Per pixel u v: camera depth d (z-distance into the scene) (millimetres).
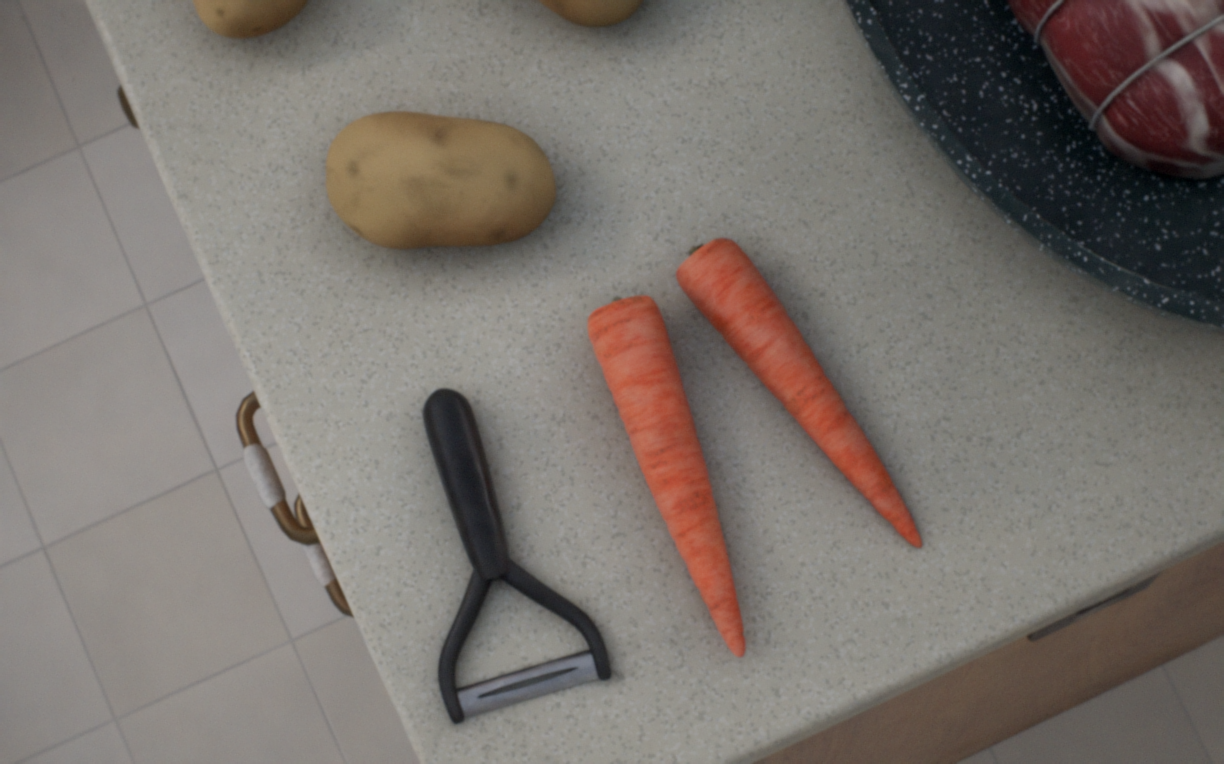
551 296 1259
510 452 1241
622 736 1208
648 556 1228
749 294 1227
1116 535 1227
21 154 2245
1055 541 1227
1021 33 1284
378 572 1228
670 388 1219
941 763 2034
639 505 1234
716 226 1266
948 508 1232
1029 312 1254
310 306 1260
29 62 2266
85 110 2254
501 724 1210
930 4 1289
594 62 1288
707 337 1253
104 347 2202
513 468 1239
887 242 1263
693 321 1255
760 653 1216
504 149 1231
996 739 2059
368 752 2117
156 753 2119
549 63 1288
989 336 1251
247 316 1259
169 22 1296
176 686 2132
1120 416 1241
